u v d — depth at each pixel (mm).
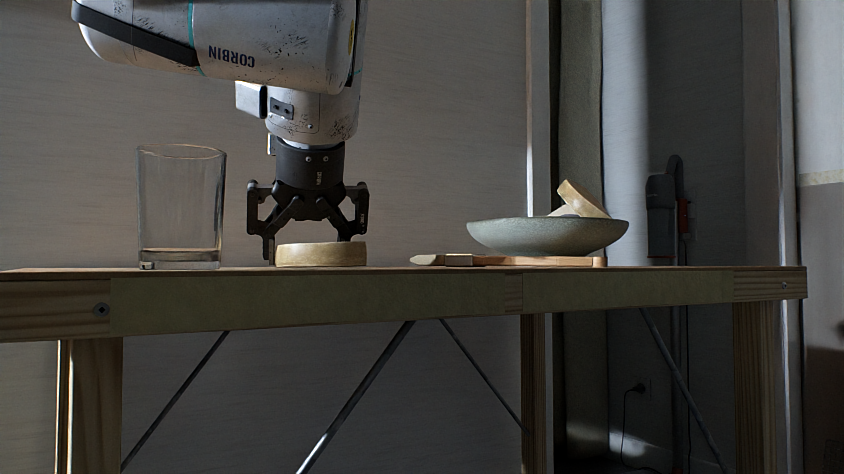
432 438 1225
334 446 1120
